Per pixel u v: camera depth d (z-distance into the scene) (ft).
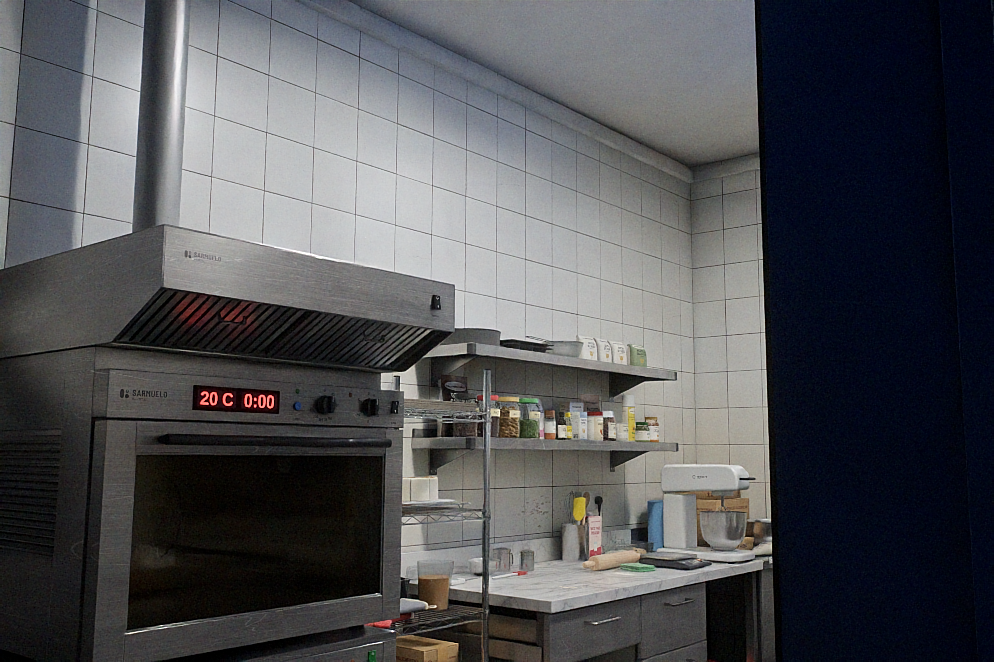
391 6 11.532
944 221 2.199
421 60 12.300
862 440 2.267
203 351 6.607
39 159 8.333
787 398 2.398
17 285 6.943
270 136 10.313
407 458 11.526
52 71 8.486
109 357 6.226
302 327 6.801
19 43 8.279
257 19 10.303
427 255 12.092
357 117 11.338
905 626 2.161
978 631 2.026
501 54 12.895
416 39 12.058
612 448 13.264
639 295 16.080
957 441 2.131
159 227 5.734
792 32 2.494
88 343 6.155
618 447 13.386
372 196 11.425
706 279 17.407
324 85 10.973
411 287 7.302
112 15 8.982
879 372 2.258
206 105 9.711
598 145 15.455
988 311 2.080
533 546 13.196
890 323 2.253
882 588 2.202
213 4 9.876
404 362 7.966
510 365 13.220
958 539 2.109
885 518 2.214
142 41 9.206
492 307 13.018
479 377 12.687
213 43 9.838
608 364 13.358
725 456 16.795
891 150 2.295
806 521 2.333
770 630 13.804
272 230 10.230
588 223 15.040
